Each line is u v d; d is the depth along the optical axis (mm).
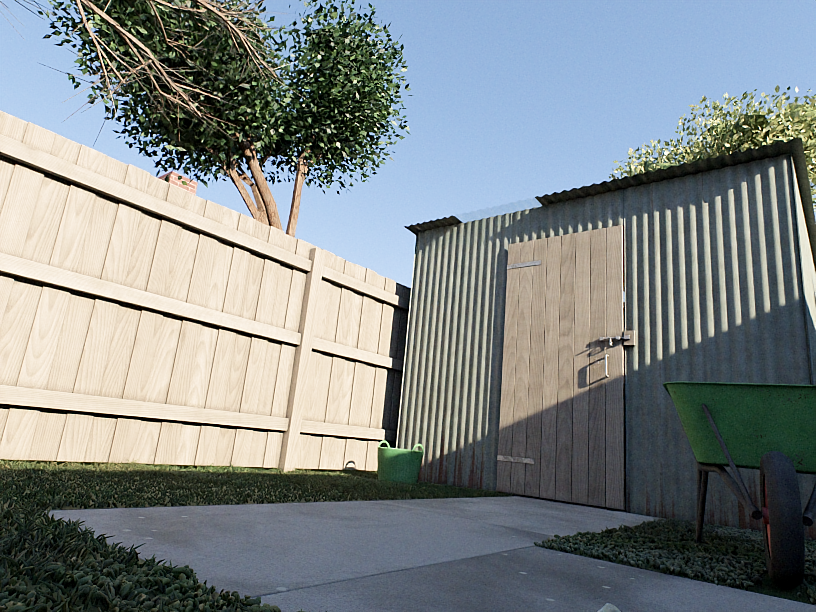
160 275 3437
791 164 3342
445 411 4483
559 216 4268
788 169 3353
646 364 3579
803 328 3102
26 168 2914
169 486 2492
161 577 1008
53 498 1748
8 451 2745
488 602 1118
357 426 4675
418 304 4972
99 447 3087
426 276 4994
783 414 1786
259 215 6042
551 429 3845
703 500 2233
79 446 2996
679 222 3677
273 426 3949
